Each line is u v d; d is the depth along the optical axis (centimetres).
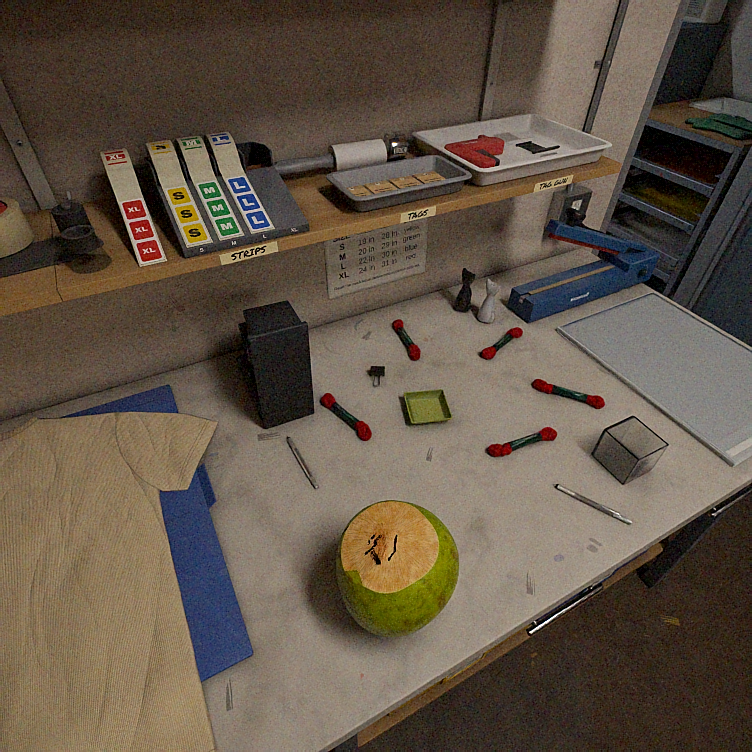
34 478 86.0
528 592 73.7
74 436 93.1
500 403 102.9
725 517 184.6
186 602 71.1
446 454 92.8
